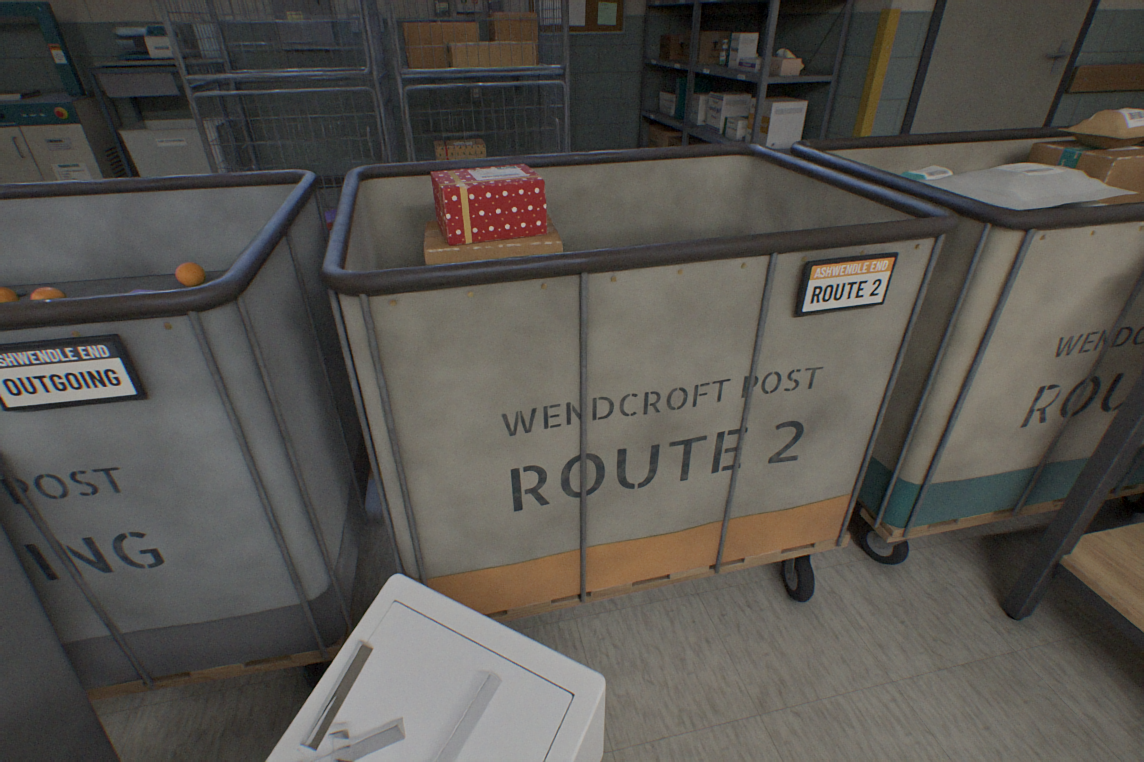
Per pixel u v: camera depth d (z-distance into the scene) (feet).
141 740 3.802
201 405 2.625
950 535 5.238
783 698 4.002
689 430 3.396
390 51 14.925
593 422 3.219
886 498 4.373
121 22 13.465
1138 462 4.616
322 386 3.794
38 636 2.596
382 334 2.658
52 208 4.044
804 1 11.775
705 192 5.080
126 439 2.623
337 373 4.196
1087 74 11.035
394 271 2.499
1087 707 3.937
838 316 3.235
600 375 3.070
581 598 3.957
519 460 3.201
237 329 2.568
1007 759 3.667
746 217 5.153
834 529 4.300
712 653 4.288
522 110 16.337
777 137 11.721
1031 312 3.525
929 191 3.611
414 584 2.349
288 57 14.514
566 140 9.775
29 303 2.251
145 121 14.296
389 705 2.075
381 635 2.239
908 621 4.501
